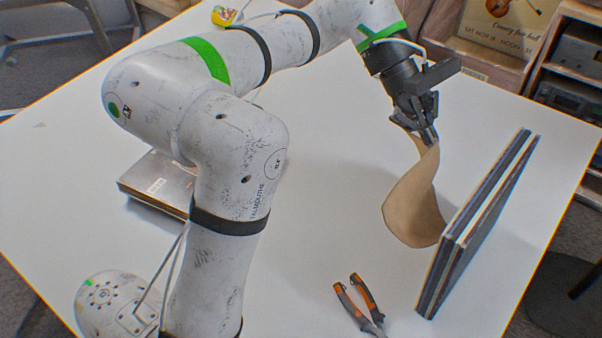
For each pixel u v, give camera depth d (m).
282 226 1.116
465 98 1.386
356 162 1.239
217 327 0.626
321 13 0.856
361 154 1.257
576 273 1.749
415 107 0.853
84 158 1.295
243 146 0.517
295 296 0.996
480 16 2.083
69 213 1.171
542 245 1.049
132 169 1.173
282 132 0.537
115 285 0.758
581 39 1.533
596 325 1.615
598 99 1.639
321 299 0.989
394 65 0.834
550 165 1.201
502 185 0.778
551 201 1.127
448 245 0.733
